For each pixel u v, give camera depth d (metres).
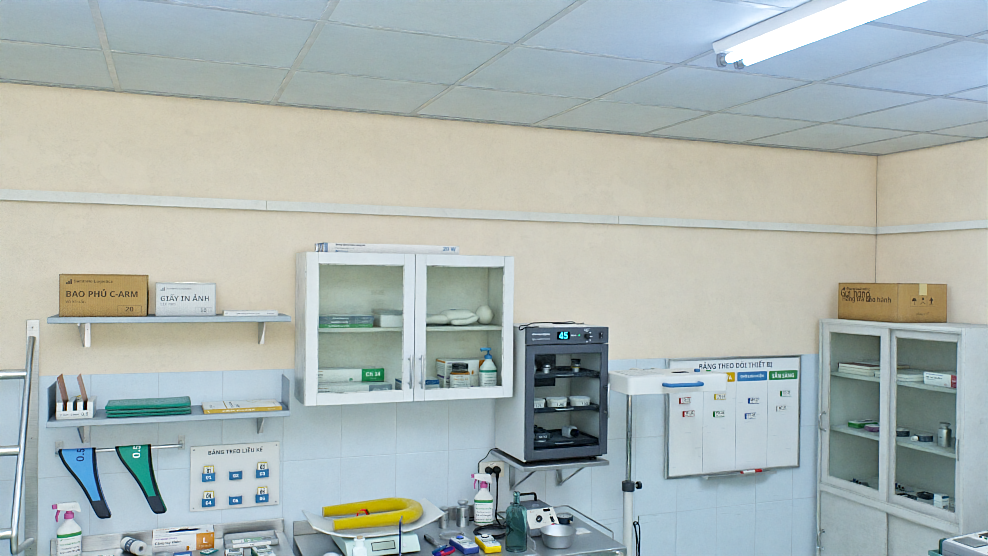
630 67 2.854
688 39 2.514
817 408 4.629
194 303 3.221
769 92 3.209
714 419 4.356
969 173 4.221
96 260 3.301
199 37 2.553
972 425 3.747
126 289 3.121
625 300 4.179
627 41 2.543
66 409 3.108
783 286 4.538
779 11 2.245
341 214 3.654
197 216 3.437
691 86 3.124
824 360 4.538
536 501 3.853
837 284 4.676
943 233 4.360
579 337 3.650
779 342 4.531
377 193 3.712
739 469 4.417
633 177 4.190
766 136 4.167
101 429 3.311
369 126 3.696
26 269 3.212
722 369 4.372
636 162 4.195
